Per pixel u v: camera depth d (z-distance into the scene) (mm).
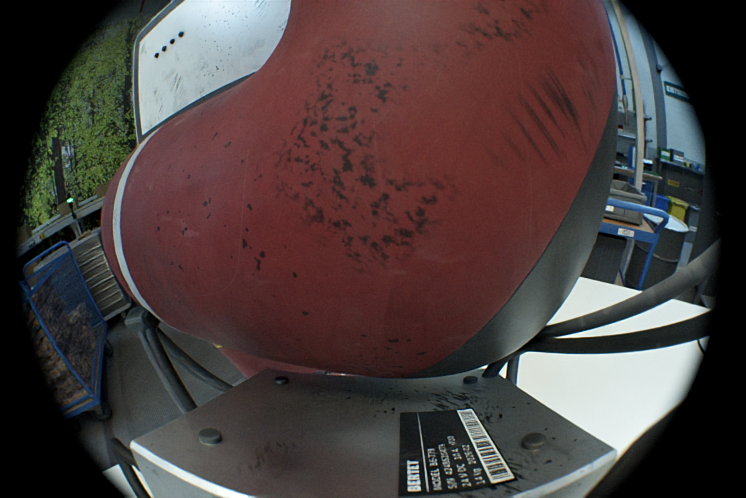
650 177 1764
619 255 760
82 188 2003
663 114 1531
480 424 53
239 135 53
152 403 1017
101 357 1024
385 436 54
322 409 70
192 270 62
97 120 1925
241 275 58
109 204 78
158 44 141
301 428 56
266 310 60
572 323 68
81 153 1853
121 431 732
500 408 61
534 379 327
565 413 248
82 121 1700
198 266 61
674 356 203
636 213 590
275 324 62
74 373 584
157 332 93
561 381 303
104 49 1473
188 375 1297
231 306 63
